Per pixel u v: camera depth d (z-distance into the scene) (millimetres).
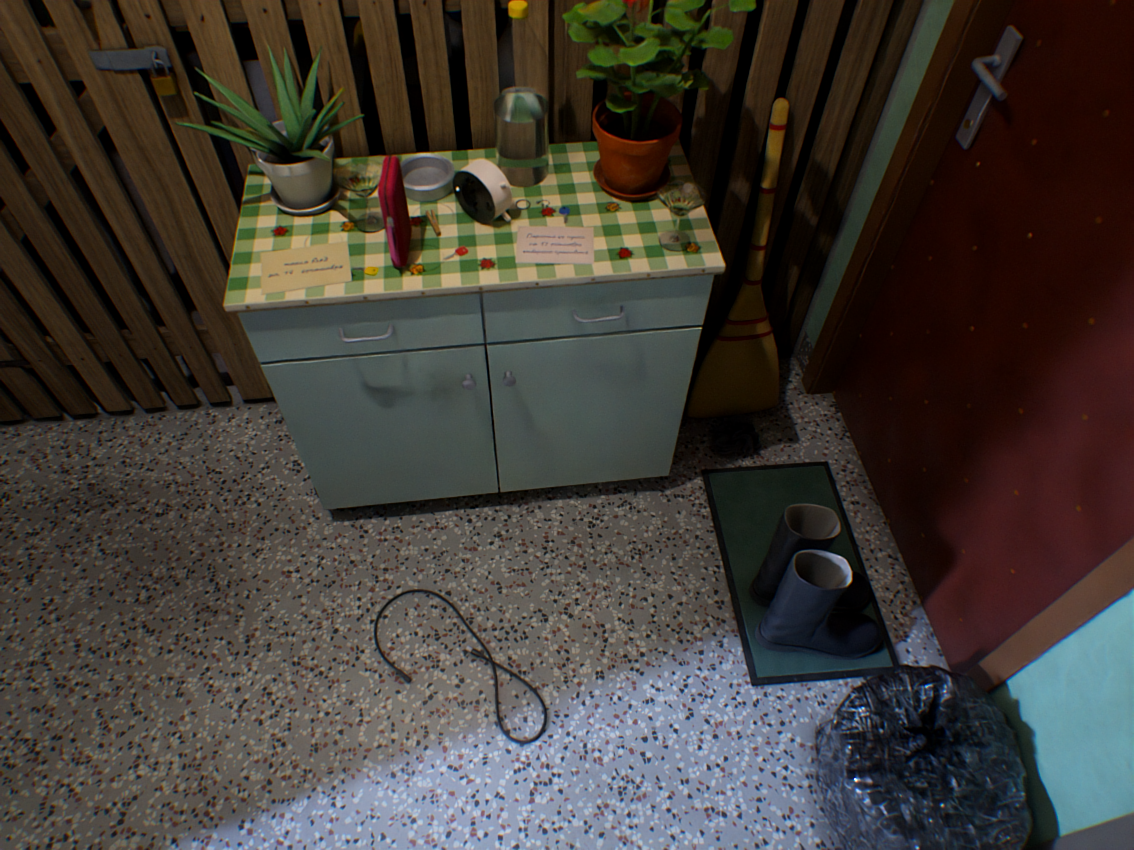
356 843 1636
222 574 1999
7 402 2183
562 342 1616
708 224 1553
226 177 1716
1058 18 1325
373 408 1713
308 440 1776
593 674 1850
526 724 1781
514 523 2091
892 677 1555
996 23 1475
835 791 1566
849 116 1777
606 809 1677
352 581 1989
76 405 2225
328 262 1480
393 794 1693
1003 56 1447
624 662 1868
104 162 1644
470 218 1560
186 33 3615
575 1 1501
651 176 1560
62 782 1704
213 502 2125
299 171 1466
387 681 1838
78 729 1770
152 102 1556
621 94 1489
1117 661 1254
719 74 1657
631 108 1404
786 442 2253
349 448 1818
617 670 1856
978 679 1615
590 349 1643
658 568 2015
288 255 1491
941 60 1547
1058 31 1333
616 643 1896
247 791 1695
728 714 1797
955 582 1782
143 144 1622
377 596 1965
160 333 2064
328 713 1794
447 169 1614
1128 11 1182
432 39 1526
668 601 1961
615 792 1697
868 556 2038
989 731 1486
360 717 1789
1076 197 1317
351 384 1642
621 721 1786
